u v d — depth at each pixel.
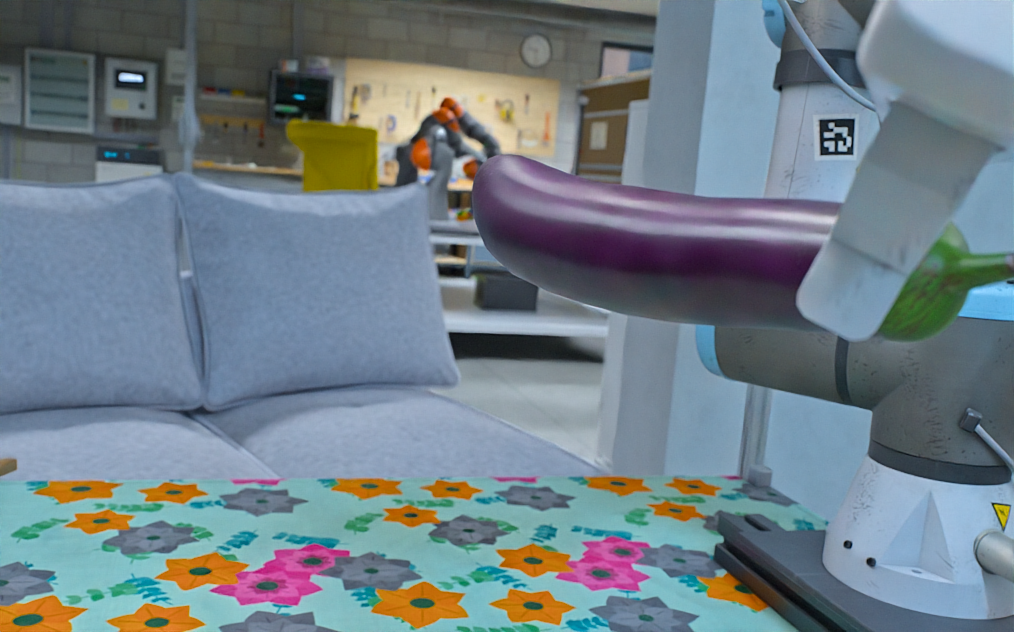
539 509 0.892
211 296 2.085
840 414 1.632
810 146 0.691
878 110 0.236
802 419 1.614
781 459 1.617
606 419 2.348
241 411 2.056
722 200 0.278
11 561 0.696
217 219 2.120
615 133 6.615
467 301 6.092
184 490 0.868
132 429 1.765
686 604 0.713
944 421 0.617
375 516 0.841
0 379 1.784
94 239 1.955
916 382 0.626
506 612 0.677
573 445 3.858
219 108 9.161
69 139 8.867
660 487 0.985
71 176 8.925
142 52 8.901
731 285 0.261
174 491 0.864
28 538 0.738
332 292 2.170
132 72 8.750
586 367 5.488
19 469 1.515
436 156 5.510
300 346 2.110
